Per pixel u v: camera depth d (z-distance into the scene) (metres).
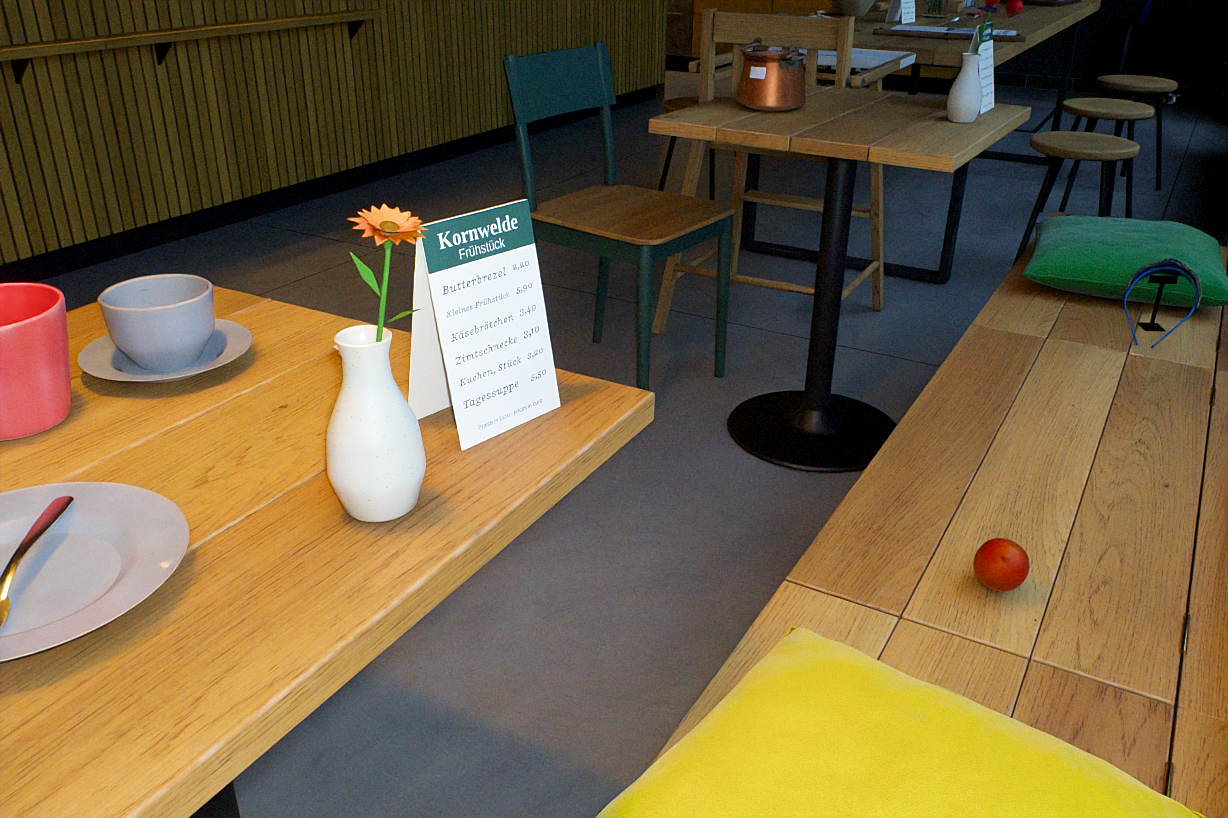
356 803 1.400
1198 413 1.501
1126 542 1.190
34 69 3.086
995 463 1.358
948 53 2.969
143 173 3.483
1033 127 5.845
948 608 1.074
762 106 2.058
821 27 2.503
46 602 0.590
